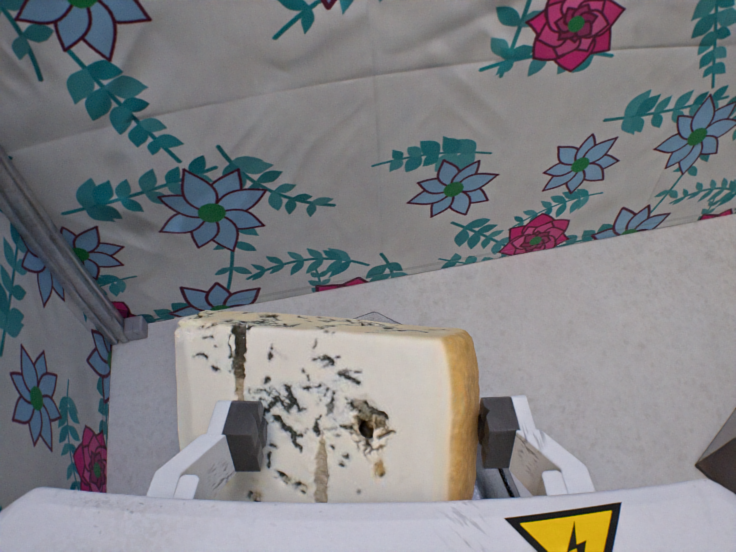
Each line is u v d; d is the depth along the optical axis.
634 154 0.474
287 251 0.497
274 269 0.514
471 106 0.399
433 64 0.364
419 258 0.543
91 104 0.335
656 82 0.406
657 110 0.432
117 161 0.377
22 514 0.125
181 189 0.412
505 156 0.449
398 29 0.337
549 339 0.511
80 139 0.354
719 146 0.484
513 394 0.482
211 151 0.389
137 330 0.521
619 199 0.525
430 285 0.554
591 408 0.469
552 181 0.485
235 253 0.485
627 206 0.537
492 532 0.121
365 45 0.343
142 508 0.129
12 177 0.357
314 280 0.540
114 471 0.457
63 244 0.423
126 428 0.481
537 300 0.536
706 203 0.559
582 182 0.494
